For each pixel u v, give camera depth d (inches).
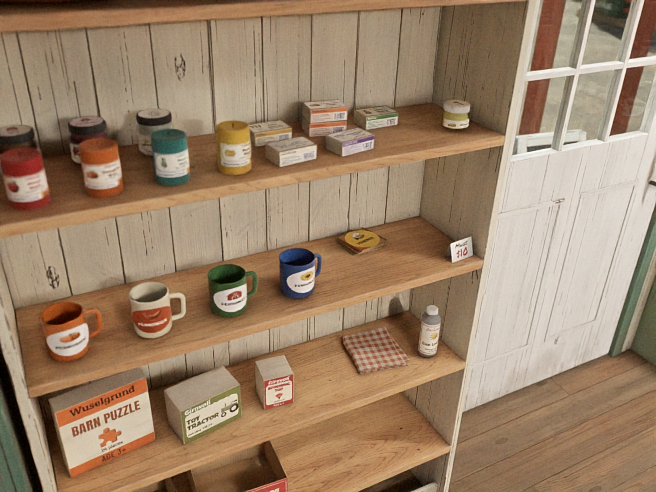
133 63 50.13
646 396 102.93
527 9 52.14
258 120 57.59
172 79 52.17
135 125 52.45
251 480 71.81
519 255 86.83
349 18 57.28
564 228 88.92
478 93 59.56
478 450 91.93
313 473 73.15
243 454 73.96
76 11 36.49
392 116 58.49
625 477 88.37
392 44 60.68
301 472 73.23
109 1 39.88
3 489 43.33
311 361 70.08
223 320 54.02
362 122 57.97
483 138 56.66
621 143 86.30
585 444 93.51
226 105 55.46
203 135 55.33
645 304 108.99
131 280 58.84
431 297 74.21
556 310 97.52
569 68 76.06
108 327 52.73
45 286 55.10
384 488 85.61
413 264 63.05
